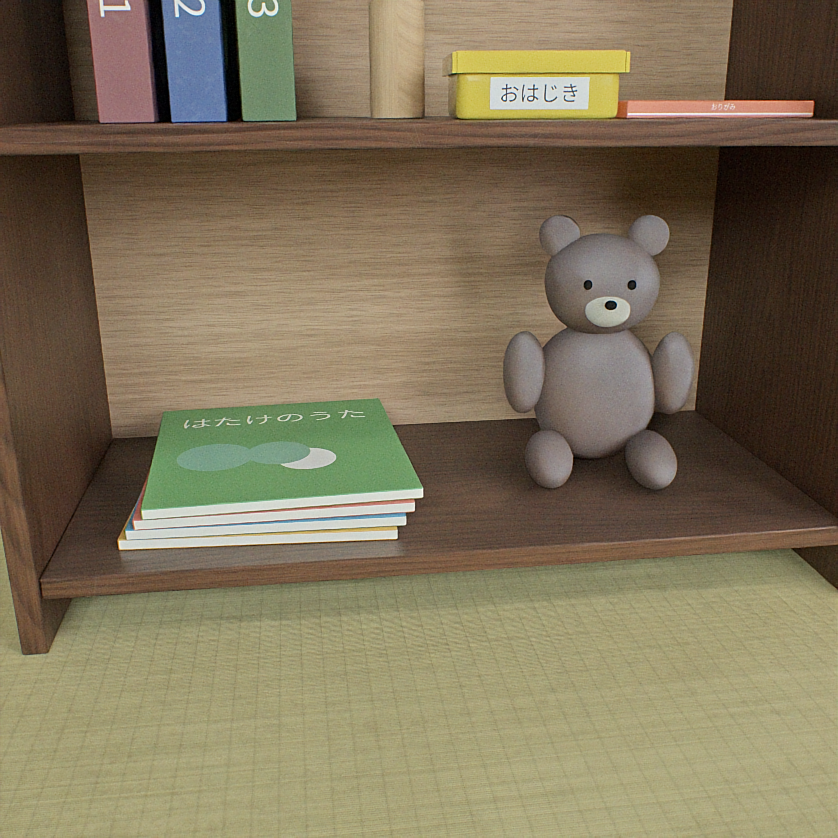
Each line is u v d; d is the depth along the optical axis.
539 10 0.802
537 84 0.605
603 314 0.713
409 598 0.699
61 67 0.741
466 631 0.654
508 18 0.801
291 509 0.655
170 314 0.846
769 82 0.766
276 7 0.570
